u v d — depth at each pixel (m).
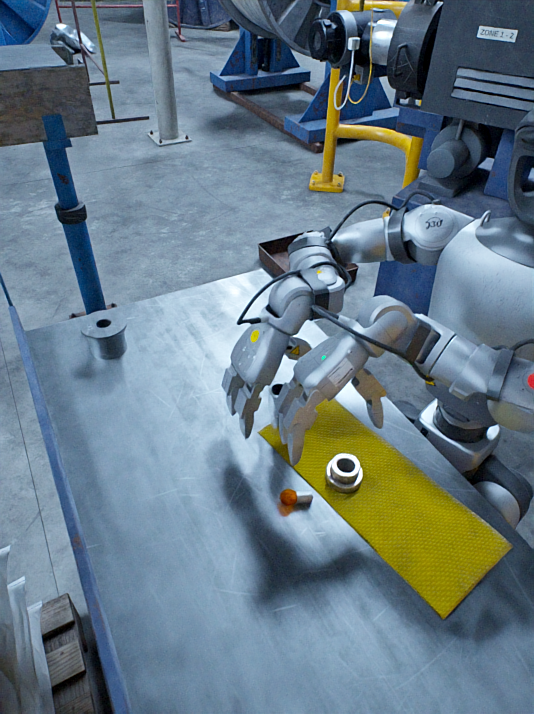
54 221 3.092
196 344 0.957
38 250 2.838
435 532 0.678
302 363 0.630
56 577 1.486
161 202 3.319
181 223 3.112
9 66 1.532
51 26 7.385
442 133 1.984
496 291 0.694
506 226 0.702
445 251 0.747
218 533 0.673
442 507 0.707
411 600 0.614
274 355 0.683
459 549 0.662
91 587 0.558
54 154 1.806
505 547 0.665
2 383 2.066
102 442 0.781
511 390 0.560
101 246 2.887
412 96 2.063
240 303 1.058
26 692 0.946
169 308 1.040
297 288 0.666
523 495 0.904
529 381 0.561
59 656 1.205
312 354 0.630
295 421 0.594
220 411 0.833
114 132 4.264
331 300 0.685
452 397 0.842
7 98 1.562
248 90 5.275
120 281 2.630
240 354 0.715
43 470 1.759
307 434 0.798
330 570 0.639
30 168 3.669
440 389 0.855
